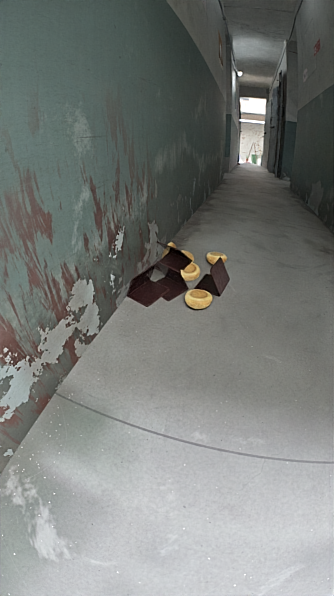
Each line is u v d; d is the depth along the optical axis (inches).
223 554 6.98
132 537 8.01
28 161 9.86
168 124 27.08
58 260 14.38
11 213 9.91
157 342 20.24
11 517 7.65
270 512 8.67
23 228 10.96
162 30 16.86
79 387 16.34
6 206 9.47
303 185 74.41
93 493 10.05
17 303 11.55
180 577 5.97
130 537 8.00
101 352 19.30
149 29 14.56
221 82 64.80
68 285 15.90
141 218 25.78
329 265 32.00
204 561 6.73
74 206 14.68
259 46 87.48
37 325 13.40
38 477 10.34
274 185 102.46
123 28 11.32
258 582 5.10
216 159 75.82
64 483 10.33
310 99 54.83
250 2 41.38
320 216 55.73
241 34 75.87
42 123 9.67
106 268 20.66
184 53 25.42
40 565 5.54
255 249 35.96
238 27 68.00
